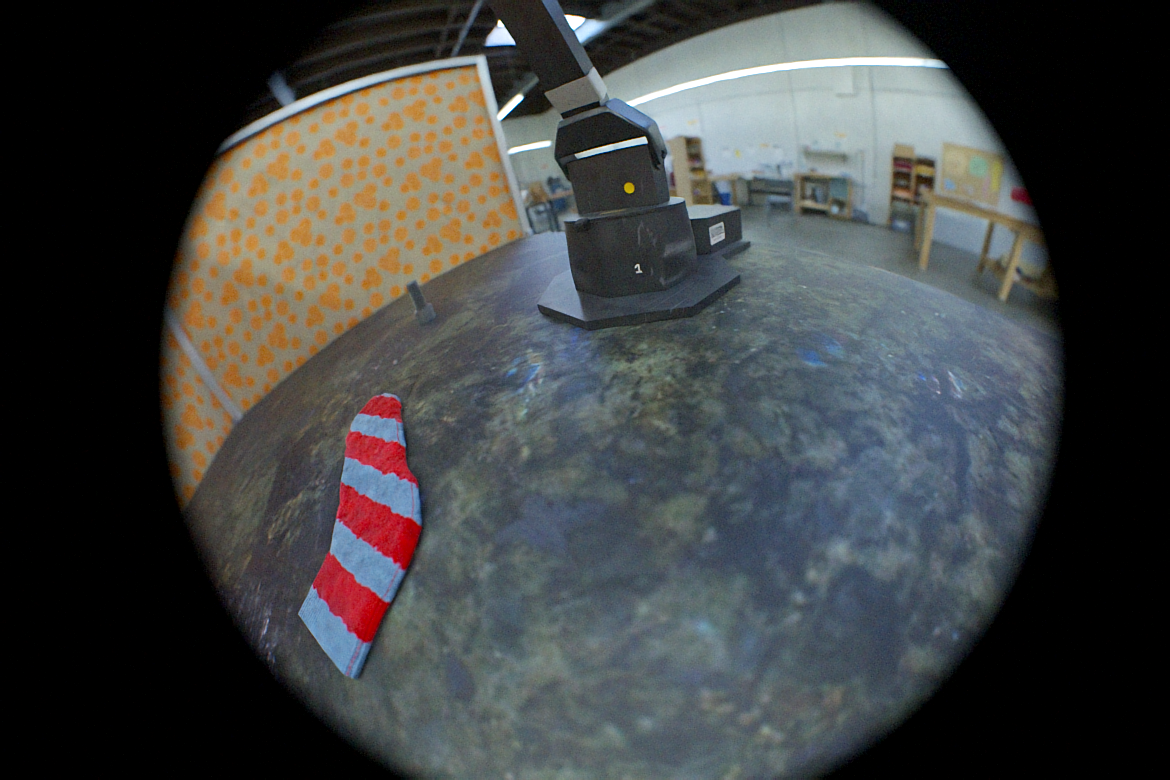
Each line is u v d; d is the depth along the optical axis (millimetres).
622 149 211
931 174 2281
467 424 178
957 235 2535
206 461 217
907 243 2782
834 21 1752
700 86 4702
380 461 152
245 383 379
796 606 67
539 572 98
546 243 630
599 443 147
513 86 5779
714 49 3755
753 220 4235
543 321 276
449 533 115
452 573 98
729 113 4765
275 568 87
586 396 178
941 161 2105
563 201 10799
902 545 65
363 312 602
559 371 204
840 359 154
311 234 424
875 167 3226
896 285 215
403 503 123
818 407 131
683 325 220
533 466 142
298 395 326
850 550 74
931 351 134
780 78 3386
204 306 246
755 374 162
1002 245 1818
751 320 208
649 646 69
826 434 117
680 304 228
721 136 5330
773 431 128
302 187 356
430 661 65
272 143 244
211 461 232
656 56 4717
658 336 214
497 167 698
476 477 142
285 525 117
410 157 522
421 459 159
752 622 68
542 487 131
